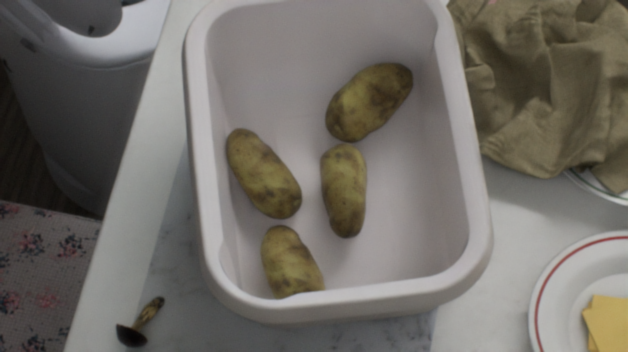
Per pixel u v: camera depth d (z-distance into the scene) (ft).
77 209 8.587
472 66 5.841
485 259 5.124
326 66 5.900
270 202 5.547
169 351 5.448
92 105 7.447
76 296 6.636
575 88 5.768
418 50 5.756
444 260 5.512
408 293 5.045
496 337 5.452
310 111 5.886
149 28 7.184
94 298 5.556
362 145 5.806
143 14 7.223
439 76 5.495
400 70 5.749
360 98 5.701
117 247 5.649
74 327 5.505
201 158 5.305
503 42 5.892
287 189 5.552
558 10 5.832
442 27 5.542
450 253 5.452
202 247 5.146
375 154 5.787
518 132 5.703
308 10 5.671
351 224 5.494
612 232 5.553
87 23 6.758
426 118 5.725
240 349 5.446
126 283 5.581
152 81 5.979
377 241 5.618
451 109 5.393
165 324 5.497
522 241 5.625
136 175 5.787
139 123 5.892
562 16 5.827
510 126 5.712
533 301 5.435
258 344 5.453
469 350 5.431
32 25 7.146
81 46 7.121
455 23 5.961
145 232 5.675
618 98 5.777
